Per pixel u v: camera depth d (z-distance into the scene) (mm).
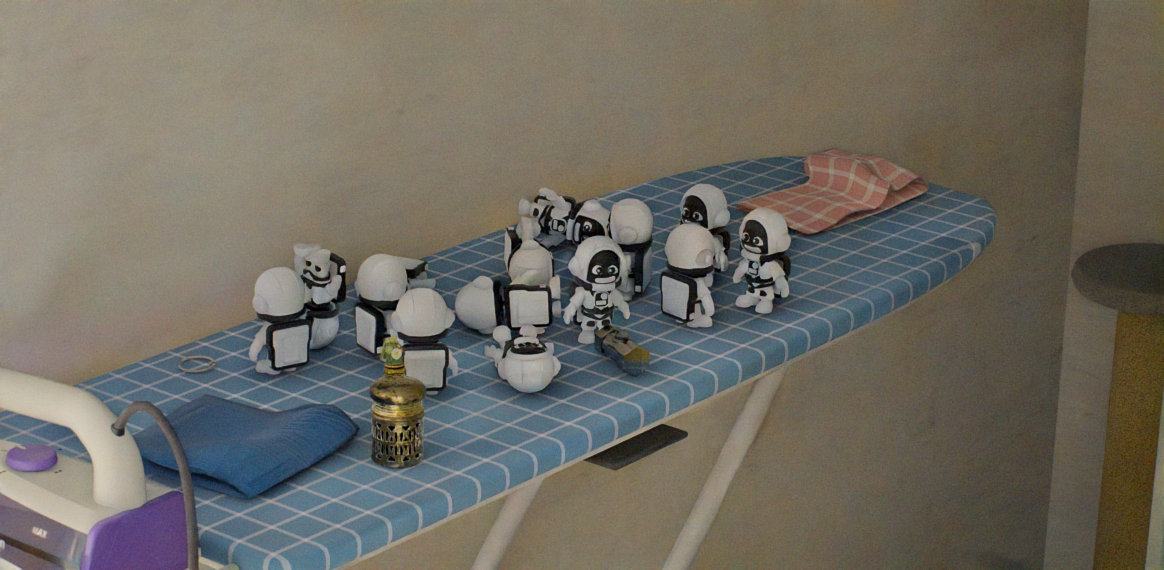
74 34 2509
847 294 2800
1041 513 4073
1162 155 3845
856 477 3665
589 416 2509
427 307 2505
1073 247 3963
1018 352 3916
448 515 2361
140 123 2594
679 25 3173
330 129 2786
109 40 2542
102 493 2151
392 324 2517
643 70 3141
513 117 2992
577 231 2867
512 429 2479
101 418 2152
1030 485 4029
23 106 2483
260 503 2327
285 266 2781
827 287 2816
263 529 2282
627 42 3109
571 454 2468
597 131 3104
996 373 3882
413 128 2878
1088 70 3883
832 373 3567
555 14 3006
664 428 2605
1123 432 3704
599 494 3252
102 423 2150
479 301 2656
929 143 3622
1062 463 4055
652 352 2649
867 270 2863
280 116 2730
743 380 2644
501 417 2502
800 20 3347
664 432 2597
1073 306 3985
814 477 3589
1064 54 3835
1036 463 4028
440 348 2519
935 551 3864
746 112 3305
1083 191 3932
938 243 2942
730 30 3247
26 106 2485
